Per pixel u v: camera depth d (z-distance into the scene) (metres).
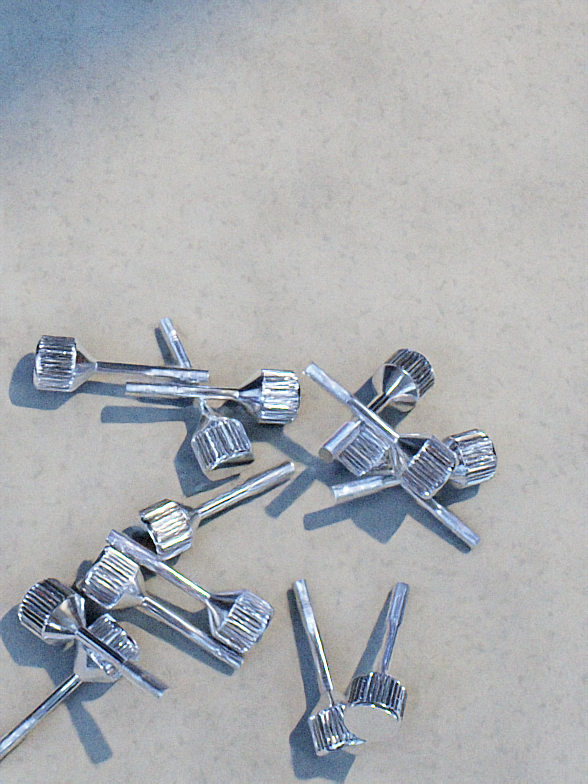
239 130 0.403
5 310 0.377
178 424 0.367
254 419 0.363
